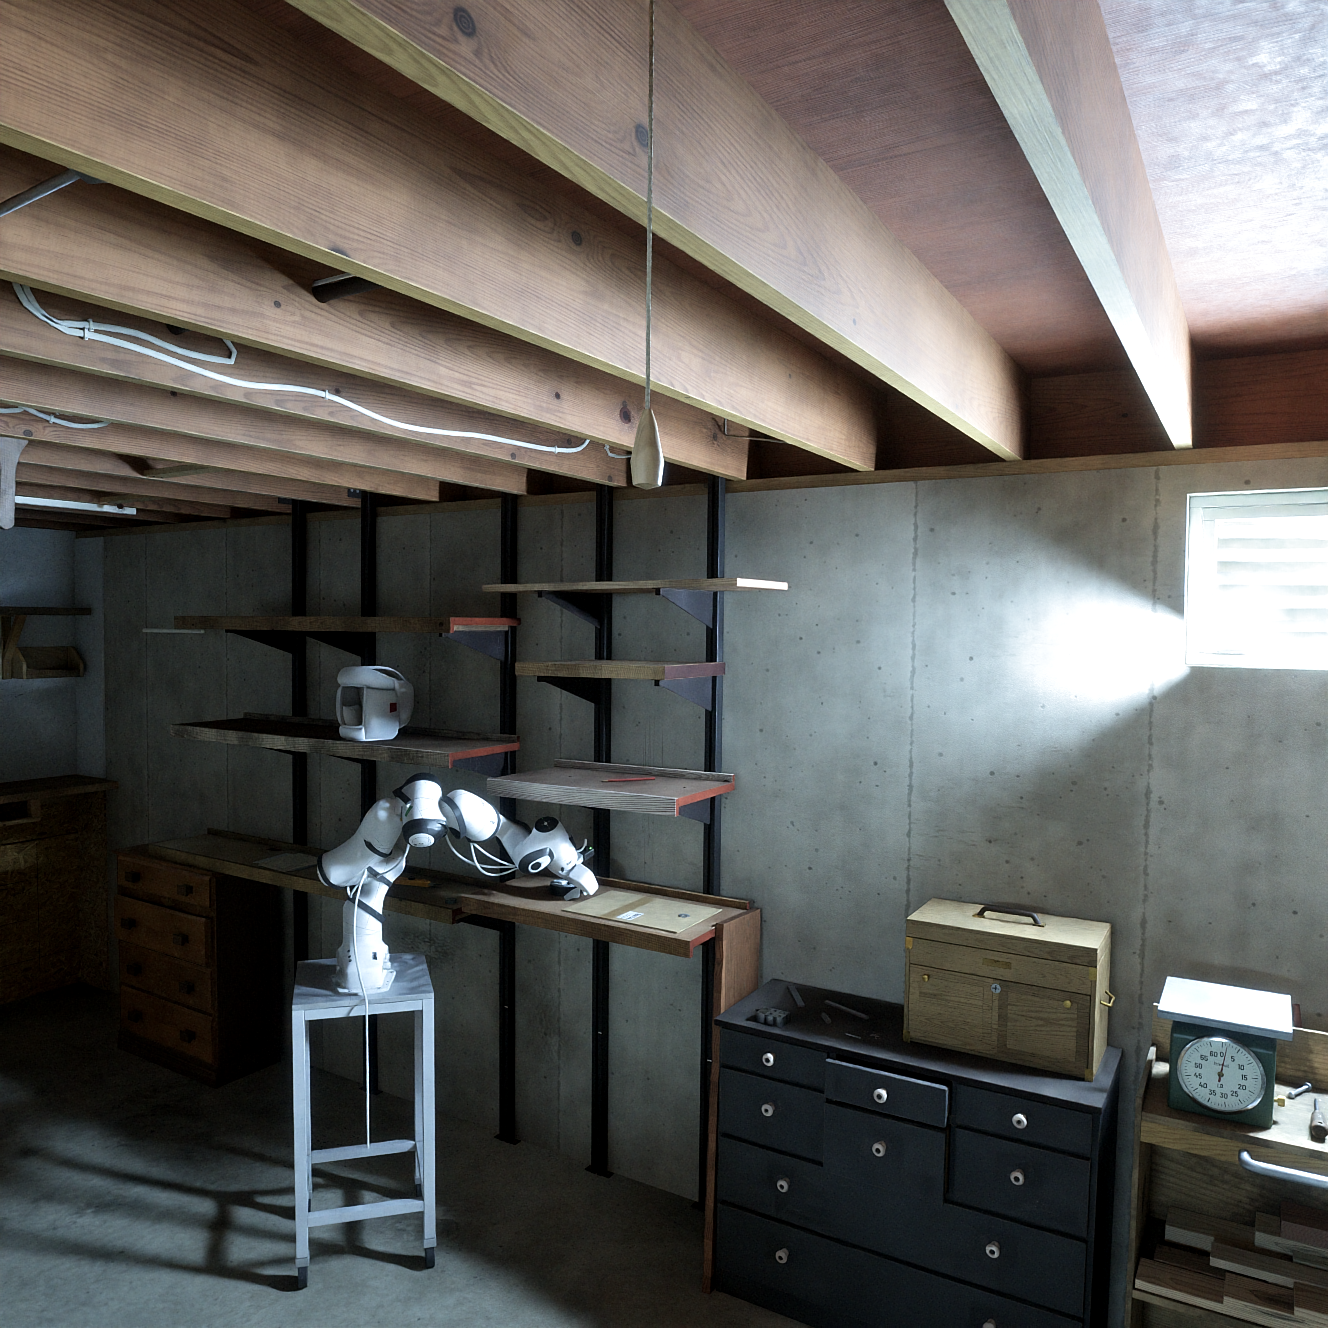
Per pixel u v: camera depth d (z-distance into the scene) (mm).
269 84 1127
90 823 5001
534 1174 3378
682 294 1925
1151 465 2490
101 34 961
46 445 2868
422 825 2697
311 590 4106
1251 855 2393
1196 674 2447
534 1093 3566
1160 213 1622
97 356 1778
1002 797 2698
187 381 1930
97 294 1372
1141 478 2499
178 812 4626
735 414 2130
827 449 2563
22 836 4836
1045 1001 2399
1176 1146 1983
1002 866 2702
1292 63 1174
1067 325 2240
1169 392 1869
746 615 3082
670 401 2684
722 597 3107
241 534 4333
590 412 2375
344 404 2255
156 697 4693
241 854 4031
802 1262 2621
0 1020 4577
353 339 1761
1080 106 977
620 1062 3369
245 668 4341
